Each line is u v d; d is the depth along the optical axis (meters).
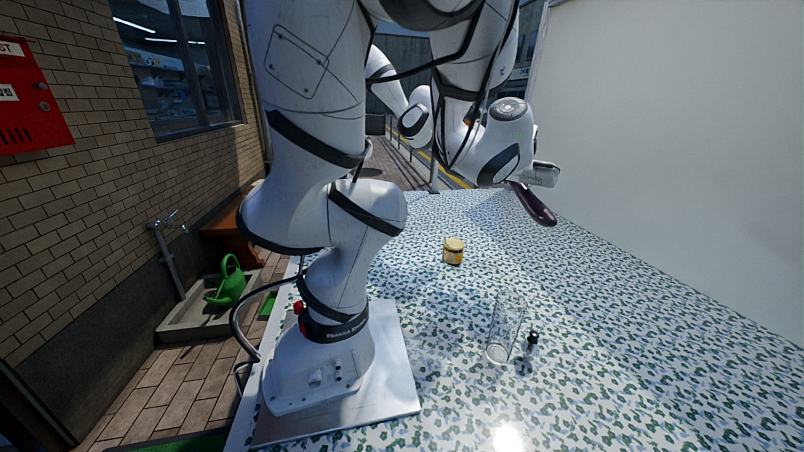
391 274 0.802
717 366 0.552
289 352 0.451
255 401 0.458
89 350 1.023
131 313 1.219
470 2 0.194
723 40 0.706
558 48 1.247
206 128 1.994
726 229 0.717
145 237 1.325
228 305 1.576
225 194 2.168
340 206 0.358
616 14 0.977
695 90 0.767
